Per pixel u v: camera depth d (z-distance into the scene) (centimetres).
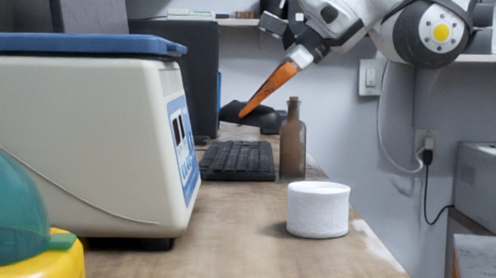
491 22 179.3
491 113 214.5
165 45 66.7
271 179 103.6
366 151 215.5
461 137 215.2
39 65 60.8
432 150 211.4
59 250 46.1
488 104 214.2
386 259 62.6
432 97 213.8
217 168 105.6
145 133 61.5
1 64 60.8
